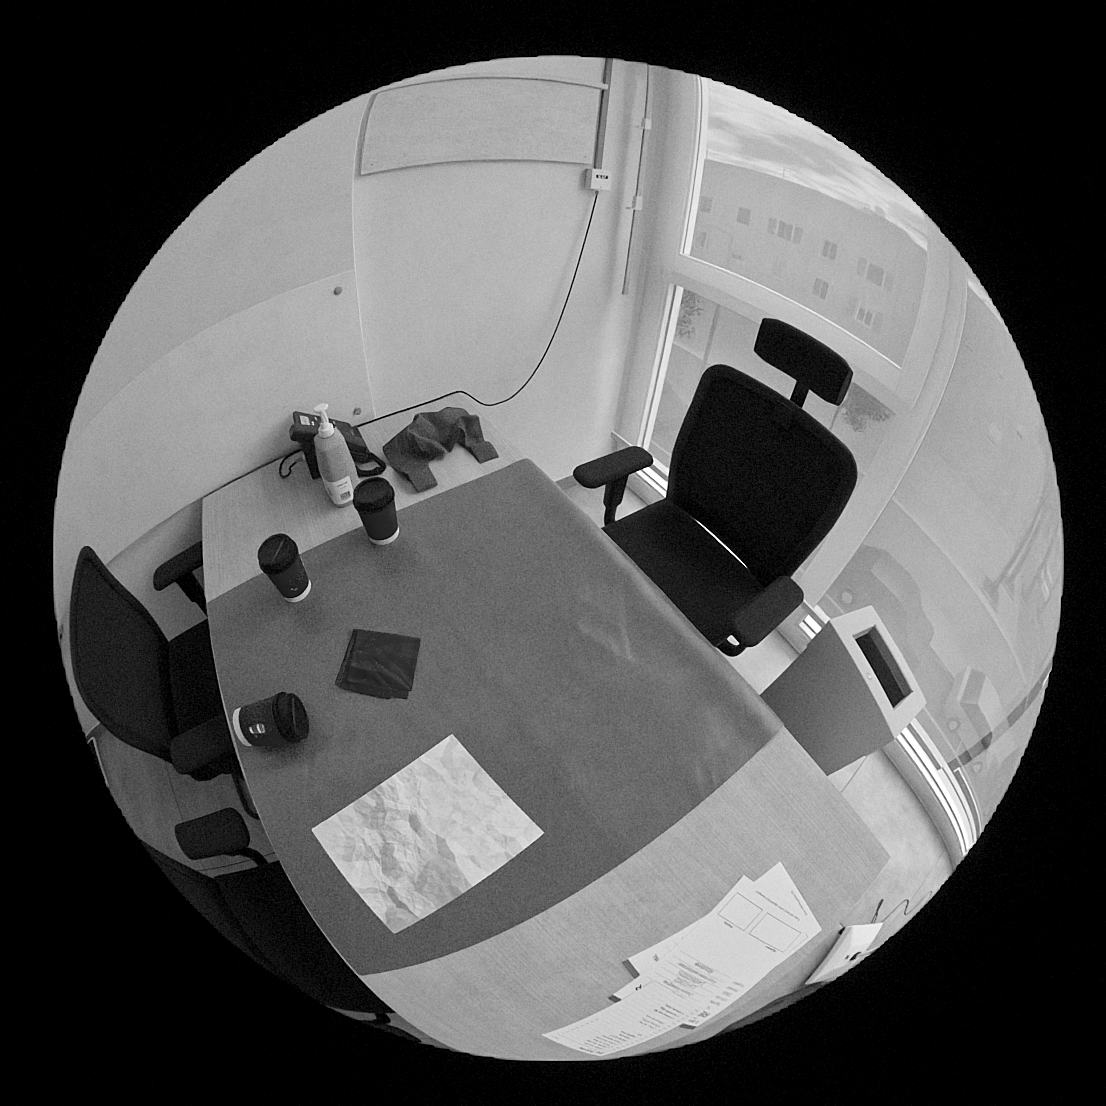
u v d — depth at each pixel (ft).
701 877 1.686
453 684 2.317
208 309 2.129
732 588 3.970
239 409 2.925
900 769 4.100
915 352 2.515
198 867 2.548
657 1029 0.965
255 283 2.294
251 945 1.293
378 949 1.286
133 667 2.220
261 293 2.403
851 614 3.217
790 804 1.923
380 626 2.506
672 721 2.258
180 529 3.194
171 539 3.163
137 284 1.102
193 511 3.212
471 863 1.704
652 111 2.717
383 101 1.454
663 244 4.277
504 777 2.013
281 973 1.181
